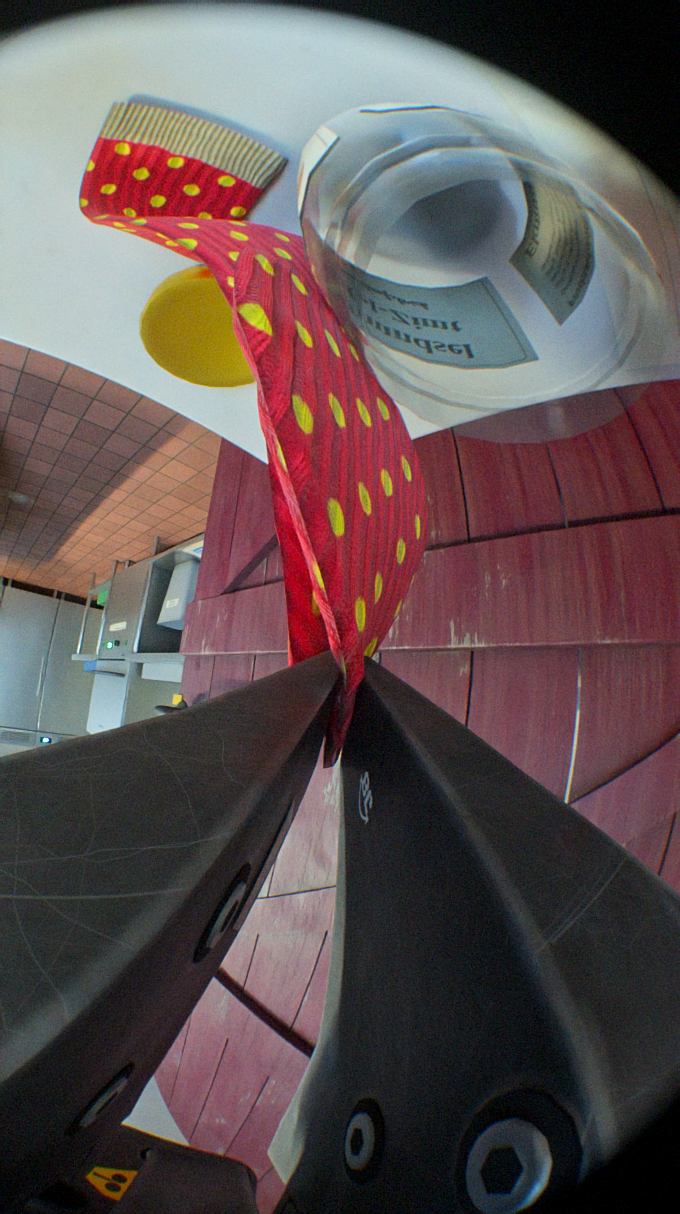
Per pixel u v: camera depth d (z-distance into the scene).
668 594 0.138
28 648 4.176
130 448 1.491
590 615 0.203
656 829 0.122
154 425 1.318
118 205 0.060
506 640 0.271
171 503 1.979
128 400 1.175
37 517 2.324
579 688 0.683
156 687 2.513
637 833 0.130
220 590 0.686
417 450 0.395
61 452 1.543
